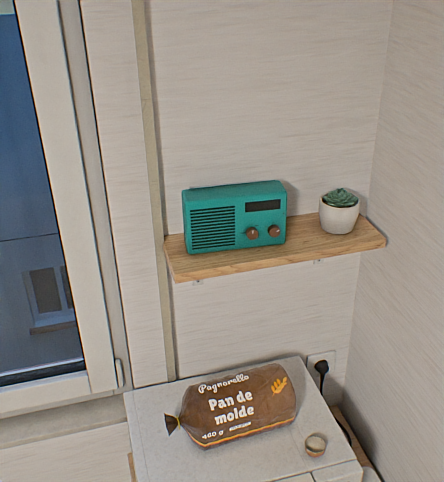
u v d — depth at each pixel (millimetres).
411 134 1077
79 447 1439
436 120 996
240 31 1020
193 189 1101
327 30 1062
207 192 1089
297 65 1081
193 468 1146
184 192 1092
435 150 1012
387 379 1329
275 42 1047
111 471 1516
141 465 1154
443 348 1084
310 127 1155
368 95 1153
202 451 1180
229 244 1120
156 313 1289
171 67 1020
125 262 1200
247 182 1111
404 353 1232
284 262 1120
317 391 1315
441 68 960
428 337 1129
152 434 1219
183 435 1216
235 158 1145
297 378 1351
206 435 1136
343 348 1515
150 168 1074
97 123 1059
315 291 1385
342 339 1496
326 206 1149
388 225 1214
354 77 1125
